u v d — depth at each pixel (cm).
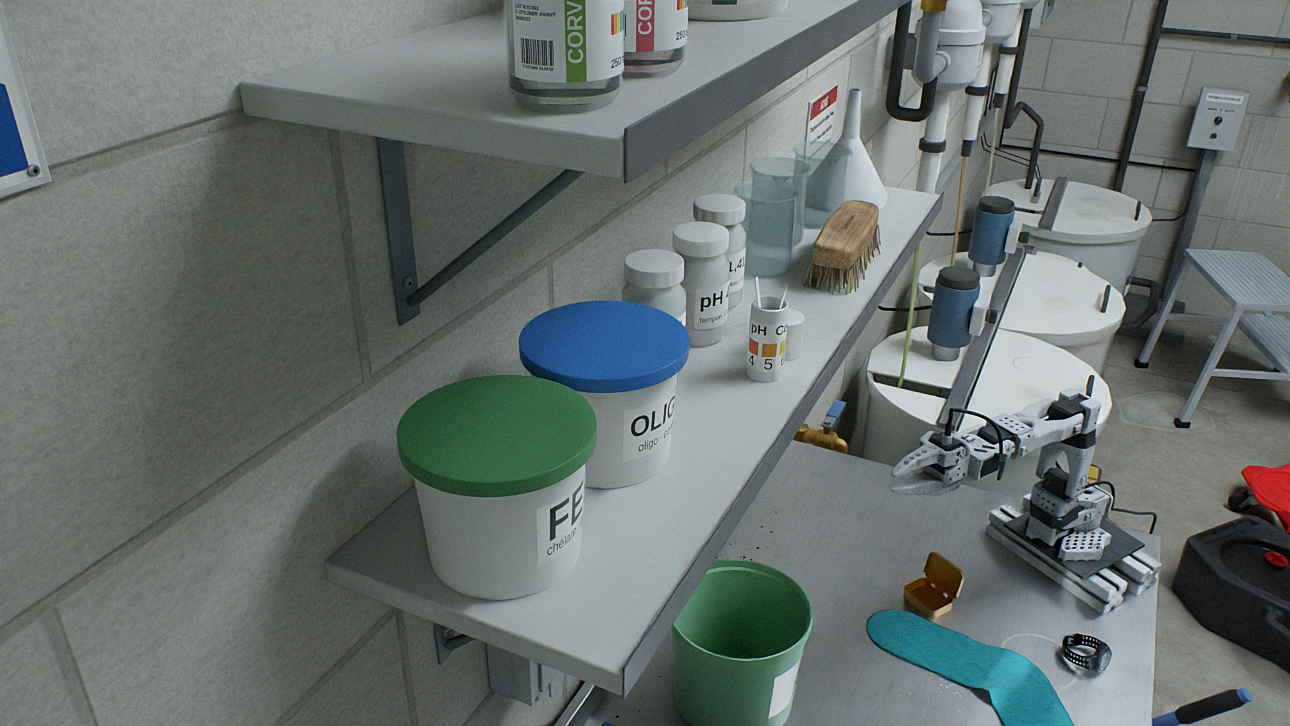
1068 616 135.6
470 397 70.7
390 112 51.5
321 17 60.0
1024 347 232.3
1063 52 400.1
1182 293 419.1
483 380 72.8
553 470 63.2
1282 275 337.1
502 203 82.7
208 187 55.2
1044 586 140.8
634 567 71.3
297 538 68.6
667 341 78.4
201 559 60.9
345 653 76.6
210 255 56.4
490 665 98.0
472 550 65.9
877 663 127.8
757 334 92.4
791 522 152.9
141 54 49.7
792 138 152.6
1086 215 343.3
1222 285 329.4
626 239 106.3
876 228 122.0
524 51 48.9
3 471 48.0
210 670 63.7
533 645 65.0
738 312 107.7
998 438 114.9
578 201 94.7
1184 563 263.2
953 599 136.2
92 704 55.8
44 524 50.6
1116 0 384.3
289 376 64.3
